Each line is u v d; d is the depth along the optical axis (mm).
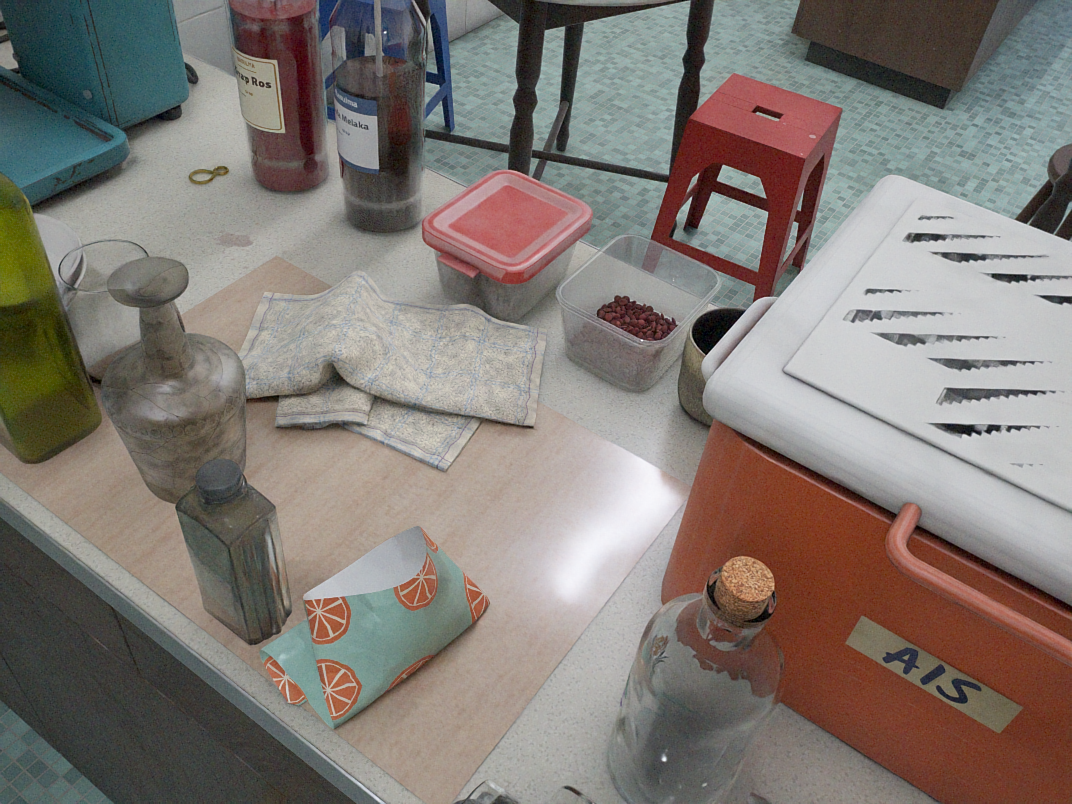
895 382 512
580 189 2683
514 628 655
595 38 3366
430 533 705
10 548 826
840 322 544
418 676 624
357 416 760
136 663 792
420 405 776
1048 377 525
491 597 671
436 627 606
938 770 575
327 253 931
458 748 593
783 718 626
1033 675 491
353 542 694
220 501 545
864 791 596
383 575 654
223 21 2429
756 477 527
